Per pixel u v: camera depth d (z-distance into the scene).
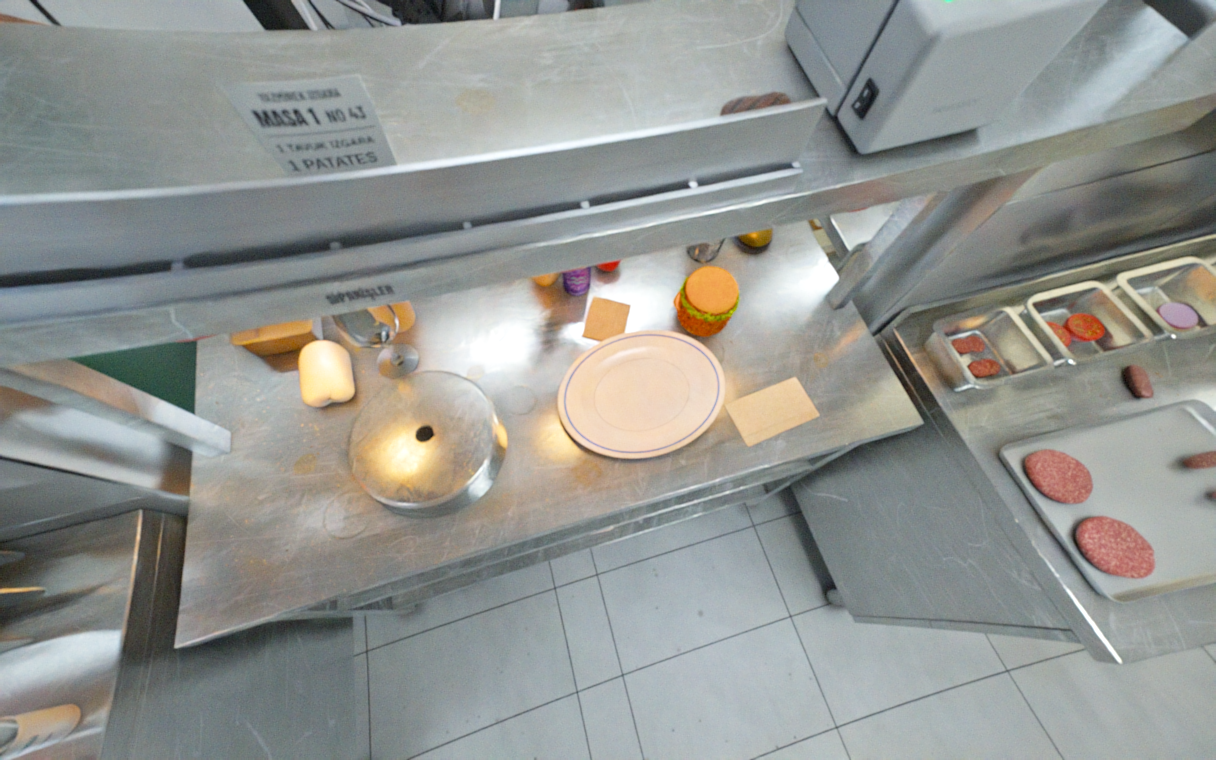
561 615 1.586
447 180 0.348
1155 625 0.845
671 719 1.492
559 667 1.526
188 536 0.787
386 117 0.456
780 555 1.705
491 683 1.500
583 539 1.462
